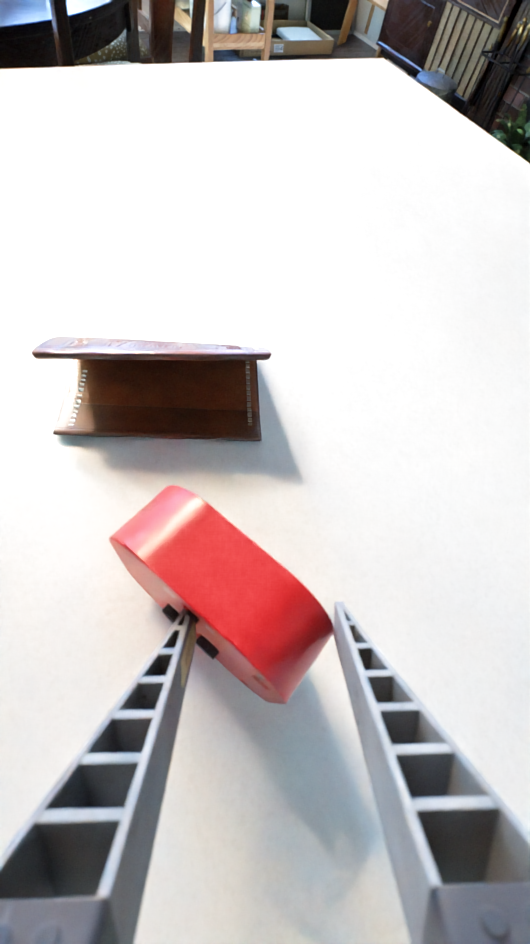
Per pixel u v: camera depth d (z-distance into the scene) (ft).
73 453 0.995
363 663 0.497
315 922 0.655
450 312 1.467
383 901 0.678
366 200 1.764
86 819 0.303
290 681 0.537
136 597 0.856
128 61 5.053
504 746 0.816
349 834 0.715
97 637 0.810
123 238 1.414
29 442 0.993
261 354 0.920
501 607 0.956
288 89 2.221
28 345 1.134
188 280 1.356
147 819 0.340
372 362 1.289
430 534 1.023
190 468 1.019
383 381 1.256
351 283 1.469
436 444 1.165
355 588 0.930
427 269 1.577
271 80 2.248
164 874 0.658
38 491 0.937
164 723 0.404
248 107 2.045
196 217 1.532
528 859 0.282
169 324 1.247
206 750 0.745
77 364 1.113
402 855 0.311
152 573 0.548
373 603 0.919
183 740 0.748
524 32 7.399
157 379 1.125
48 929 0.239
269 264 1.456
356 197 1.764
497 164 2.128
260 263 1.452
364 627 0.891
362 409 1.190
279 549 0.950
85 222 1.428
